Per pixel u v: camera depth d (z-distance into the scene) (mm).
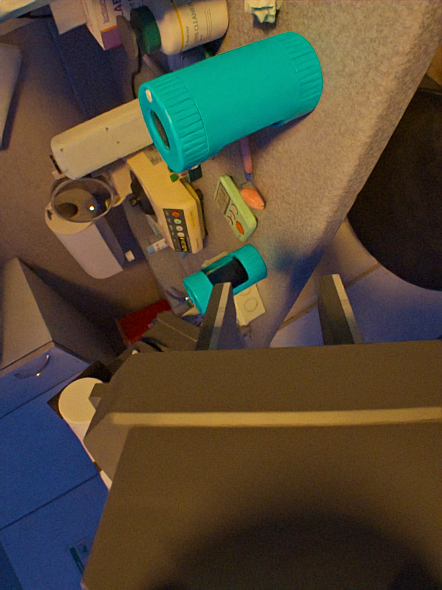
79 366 1162
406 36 168
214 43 332
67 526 1296
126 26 263
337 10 193
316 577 55
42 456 1248
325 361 93
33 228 982
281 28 243
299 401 84
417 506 63
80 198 906
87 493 1342
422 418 76
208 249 805
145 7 266
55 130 770
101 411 100
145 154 654
